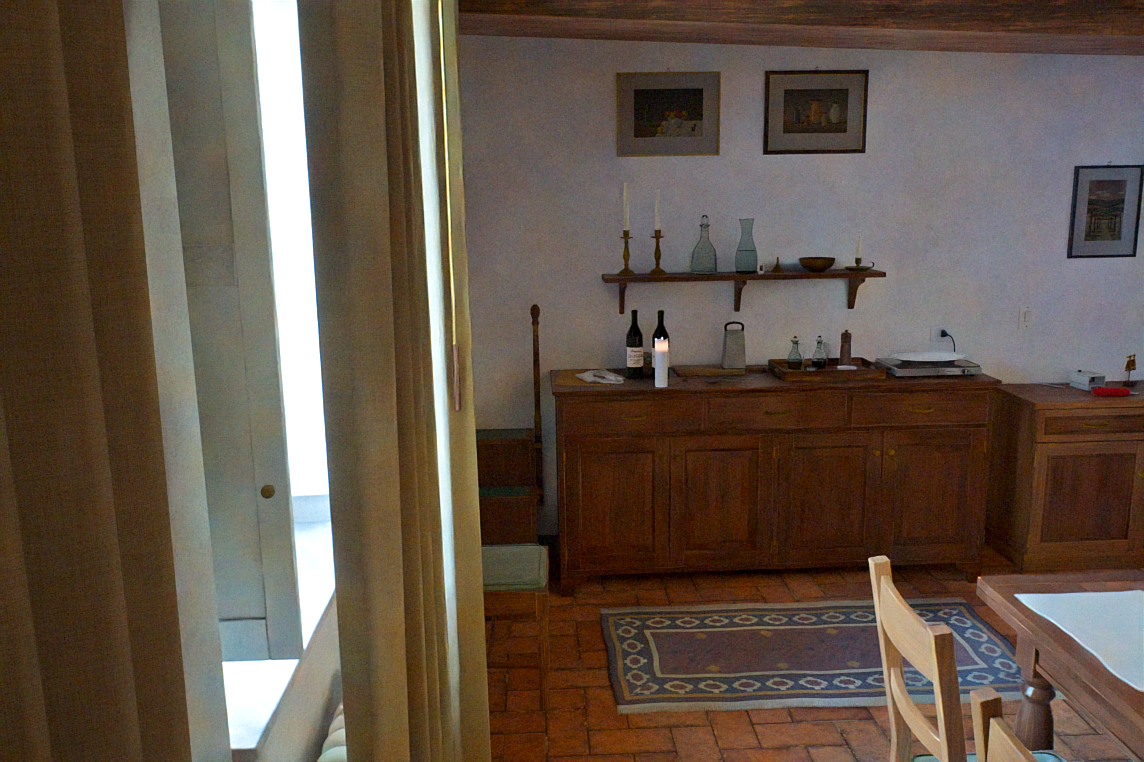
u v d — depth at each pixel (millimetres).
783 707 3182
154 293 1148
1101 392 4151
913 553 4125
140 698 441
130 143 401
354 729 1290
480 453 4184
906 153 4254
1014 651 3536
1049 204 4328
